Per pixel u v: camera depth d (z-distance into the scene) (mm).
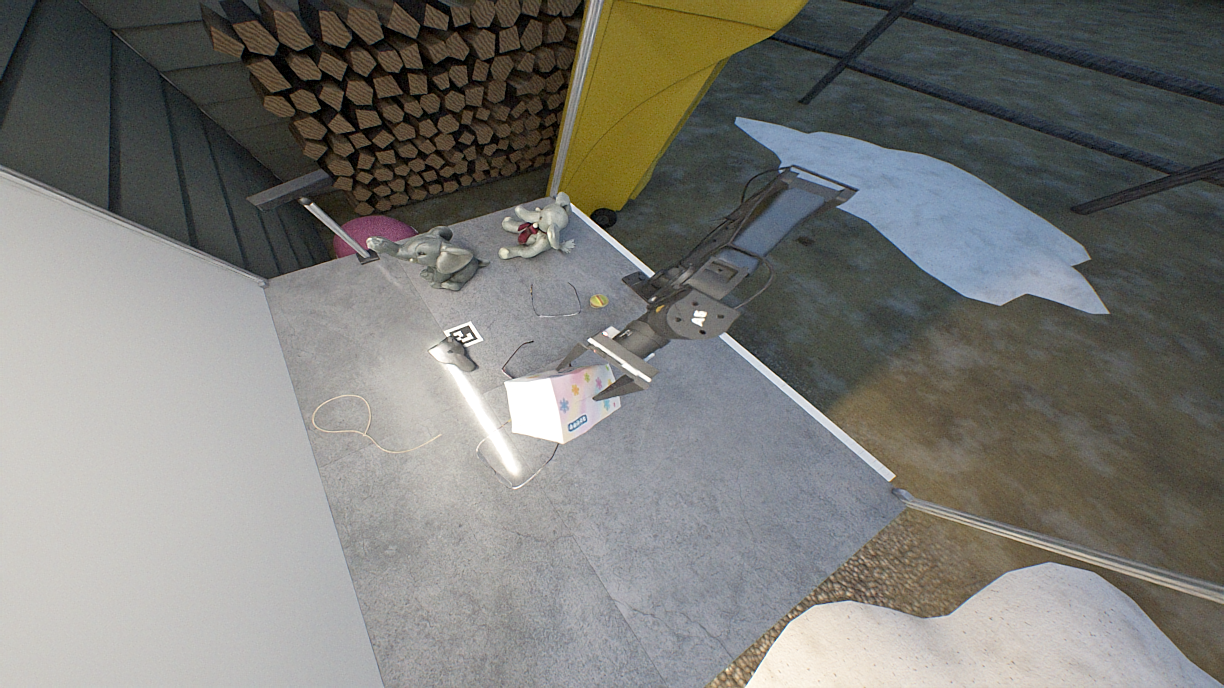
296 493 463
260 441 463
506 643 423
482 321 704
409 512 502
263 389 535
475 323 701
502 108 1567
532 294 749
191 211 791
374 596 446
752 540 491
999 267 1701
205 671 266
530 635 427
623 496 521
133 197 634
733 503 518
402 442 560
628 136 1262
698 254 519
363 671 387
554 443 564
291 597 366
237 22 919
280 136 1588
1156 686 832
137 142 769
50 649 208
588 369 409
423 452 552
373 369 636
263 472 435
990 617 940
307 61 1070
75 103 654
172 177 801
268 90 1142
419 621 433
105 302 386
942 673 849
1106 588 993
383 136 1422
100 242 431
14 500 233
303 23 1234
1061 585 985
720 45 864
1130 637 899
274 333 669
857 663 859
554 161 1544
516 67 1421
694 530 497
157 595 269
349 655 384
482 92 1462
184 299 503
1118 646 877
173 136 967
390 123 1460
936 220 1838
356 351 657
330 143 1397
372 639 422
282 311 708
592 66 1053
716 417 596
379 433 568
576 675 408
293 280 758
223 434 417
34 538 230
